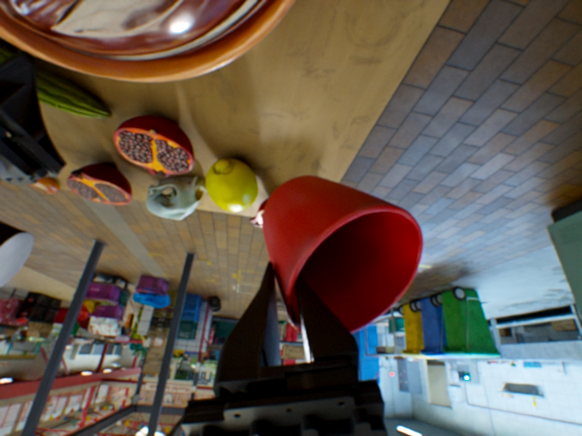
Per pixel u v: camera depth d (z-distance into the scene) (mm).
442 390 9470
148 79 209
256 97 324
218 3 152
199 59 197
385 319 5626
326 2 231
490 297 4370
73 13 154
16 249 235
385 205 161
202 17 158
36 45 191
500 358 5581
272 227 205
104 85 319
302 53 273
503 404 5963
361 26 246
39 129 275
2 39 273
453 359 6909
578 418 4591
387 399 8947
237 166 396
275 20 166
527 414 5420
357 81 297
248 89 315
